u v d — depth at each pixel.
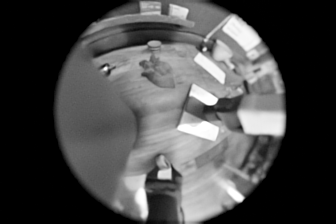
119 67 0.208
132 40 0.219
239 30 0.162
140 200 0.693
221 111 0.117
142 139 0.192
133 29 0.177
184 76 0.259
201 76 0.282
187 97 0.245
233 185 0.981
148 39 0.245
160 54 0.256
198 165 1.089
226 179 1.188
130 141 0.083
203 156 1.142
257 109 0.050
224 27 0.176
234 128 0.102
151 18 0.113
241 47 0.297
